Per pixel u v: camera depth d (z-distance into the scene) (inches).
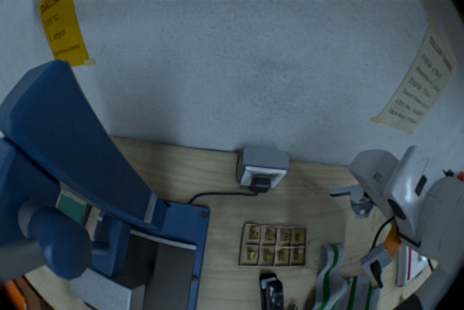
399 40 5.62
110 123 17.04
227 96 12.62
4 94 11.35
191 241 11.40
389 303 5.25
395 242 3.84
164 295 8.25
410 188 3.33
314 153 17.20
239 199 14.93
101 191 4.84
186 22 8.23
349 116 12.21
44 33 6.78
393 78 8.05
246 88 11.81
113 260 5.99
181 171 16.24
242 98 12.60
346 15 6.14
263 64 10.08
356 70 8.79
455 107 5.55
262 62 9.97
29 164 2.08
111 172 5.48
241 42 9.06
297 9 6.80
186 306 7.90
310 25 7.37
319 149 16.51
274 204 14.74
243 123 14.82
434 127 9.56
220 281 10.40
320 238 12.59
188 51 9.85
